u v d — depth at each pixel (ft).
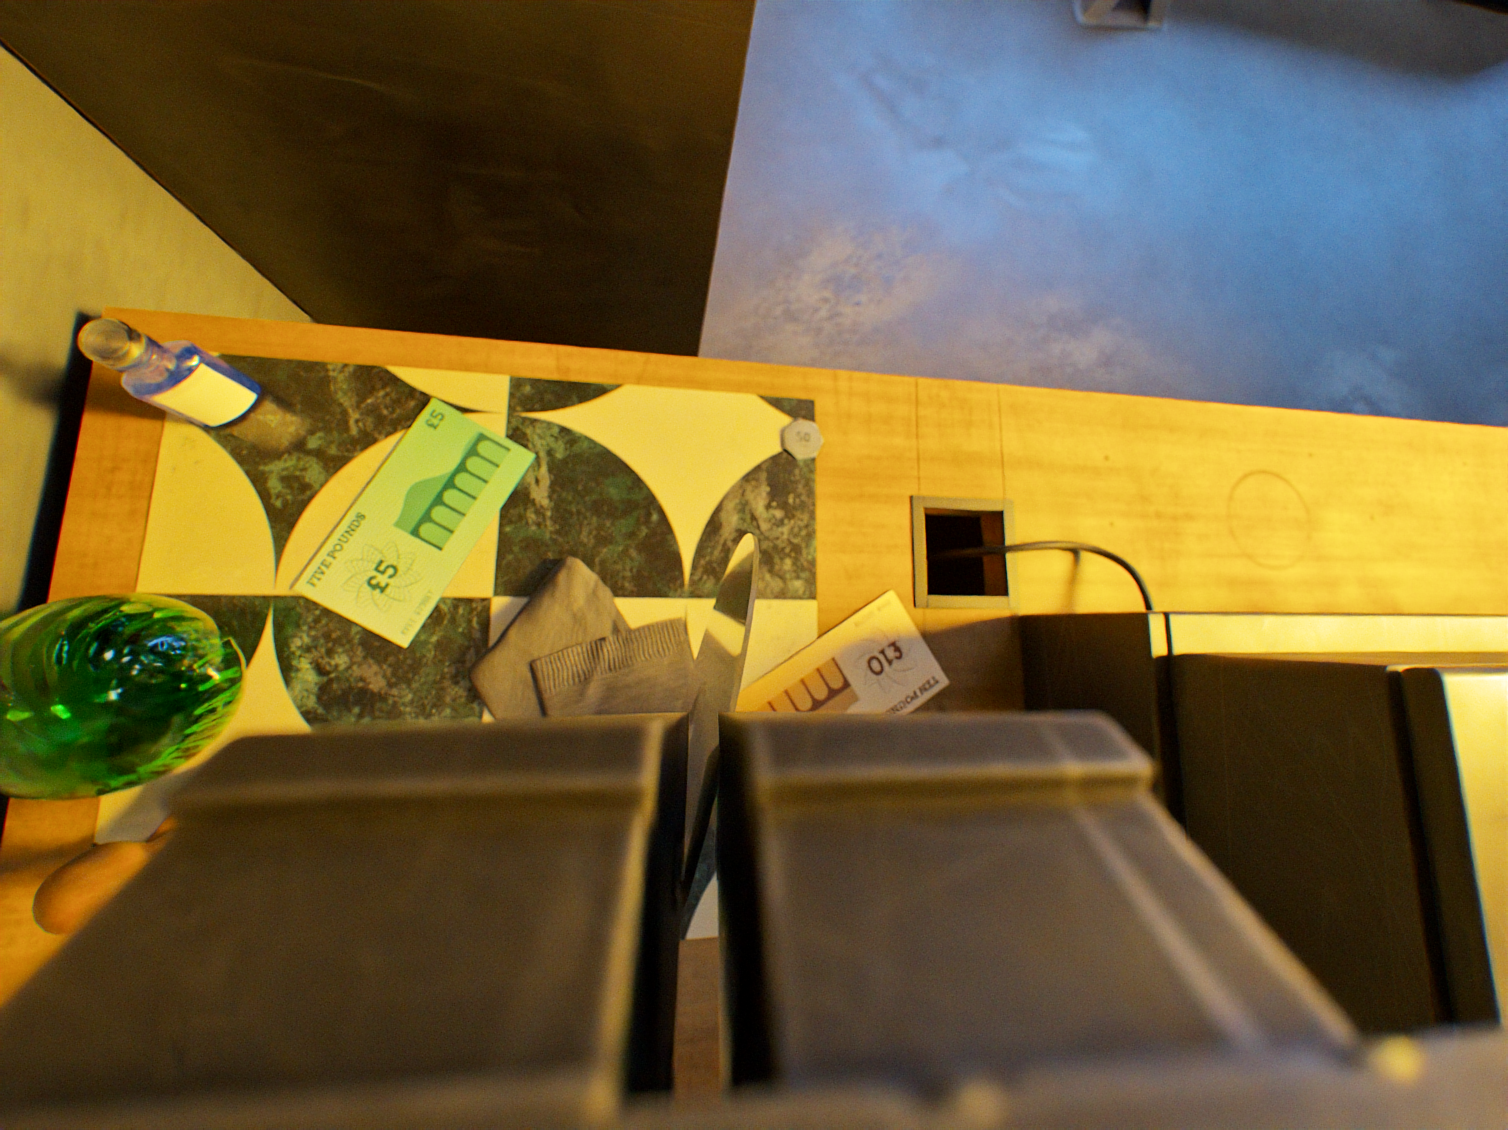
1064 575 1.313
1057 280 5.142
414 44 0.911
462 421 1.110
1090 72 5.582
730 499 1.191
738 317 4.516
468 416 1.118
